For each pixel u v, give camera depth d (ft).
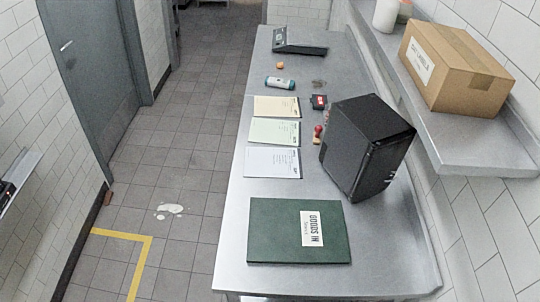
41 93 4.142
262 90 4.714
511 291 1.526
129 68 8.018
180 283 5.215
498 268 1.696
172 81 10.142
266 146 3.799
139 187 6.784
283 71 5.184
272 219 2.938
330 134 3.176
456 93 1.646
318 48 5.551
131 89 8.293
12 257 3.531
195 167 7.349
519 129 1.608
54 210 4.623
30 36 3.704
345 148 2.979
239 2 16.725
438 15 2.740
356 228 2.978
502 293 1.604
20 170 3.633
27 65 3.741
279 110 4.323
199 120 8.668
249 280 2.539
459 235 2.227
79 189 5.428
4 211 3.121
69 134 5.018
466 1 2.238
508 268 1.601
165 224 6.124
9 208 3.533
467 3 2.225
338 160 3.158
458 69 1.537
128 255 5.521
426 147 1.604
